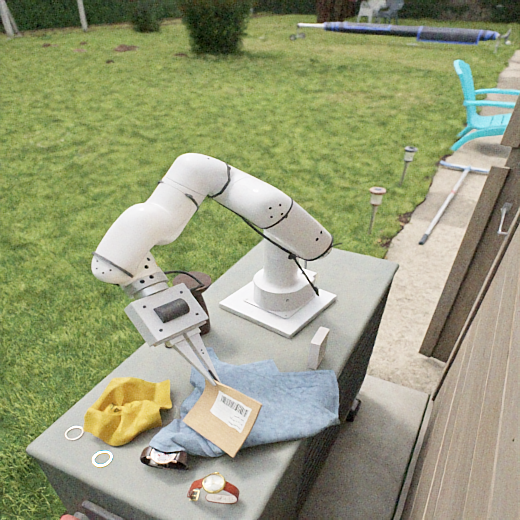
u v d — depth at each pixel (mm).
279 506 901
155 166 3860
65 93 6105
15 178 3556
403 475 1481
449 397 1261
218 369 954
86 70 7616
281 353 1018
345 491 1429
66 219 2958
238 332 1076
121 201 3234
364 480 1462
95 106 5509
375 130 4807
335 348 1035
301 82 6997
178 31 13345
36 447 806
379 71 7855
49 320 2127
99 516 818
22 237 2792
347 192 3456
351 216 3075
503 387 641
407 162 3396
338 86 6725
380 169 3859
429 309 2239
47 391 1766
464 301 1679
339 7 15266
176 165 772
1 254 2619
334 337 1066
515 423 514
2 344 1969
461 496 645
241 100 5907
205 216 3037
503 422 569
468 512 570
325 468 1495
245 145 4289
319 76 7384
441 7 18094
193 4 8676
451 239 2848
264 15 19696
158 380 944
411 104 5884
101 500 807
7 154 4019
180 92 6296
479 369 921
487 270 1559
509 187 1375
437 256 2670
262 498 735
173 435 760
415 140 4574
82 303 2191
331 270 1311
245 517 708
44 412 1681
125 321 2130
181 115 5169
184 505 722
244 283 1248
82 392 1764
